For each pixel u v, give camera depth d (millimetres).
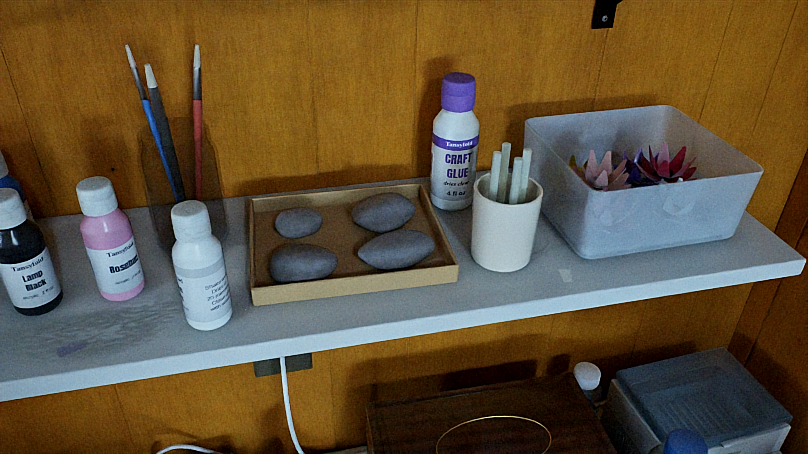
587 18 645
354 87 625
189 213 445
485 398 766
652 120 733
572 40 654
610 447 716
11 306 513
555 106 692
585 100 697
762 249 596
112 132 593
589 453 705
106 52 554
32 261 480
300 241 588
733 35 697
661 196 625
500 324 854
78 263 560
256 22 571
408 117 657
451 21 613
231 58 582
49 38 538
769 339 918
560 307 540
